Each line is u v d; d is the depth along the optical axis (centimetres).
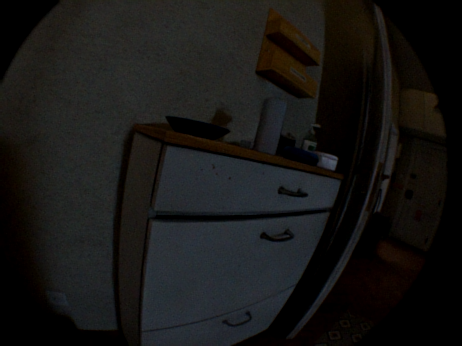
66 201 48.1
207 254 44.4
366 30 136.9
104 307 60.1
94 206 53.4
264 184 48.5
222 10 58.5
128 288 47.8
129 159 54.2
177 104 60.5
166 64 55.1
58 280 48.2
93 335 56.2
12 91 31.1
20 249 39.0
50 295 45.2
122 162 55.7
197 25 56.0
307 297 118.0
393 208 318.0
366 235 210.3
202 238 42.4
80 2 33.5
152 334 42.0
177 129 45.3
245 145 67.5
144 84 53.5
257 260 55.7
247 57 69.2
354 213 99.0
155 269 37.9
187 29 54.8
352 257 210.0
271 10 68.4
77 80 42.6
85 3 34.6
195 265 43.4
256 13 66.0
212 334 57.4
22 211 39.5
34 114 37.7
